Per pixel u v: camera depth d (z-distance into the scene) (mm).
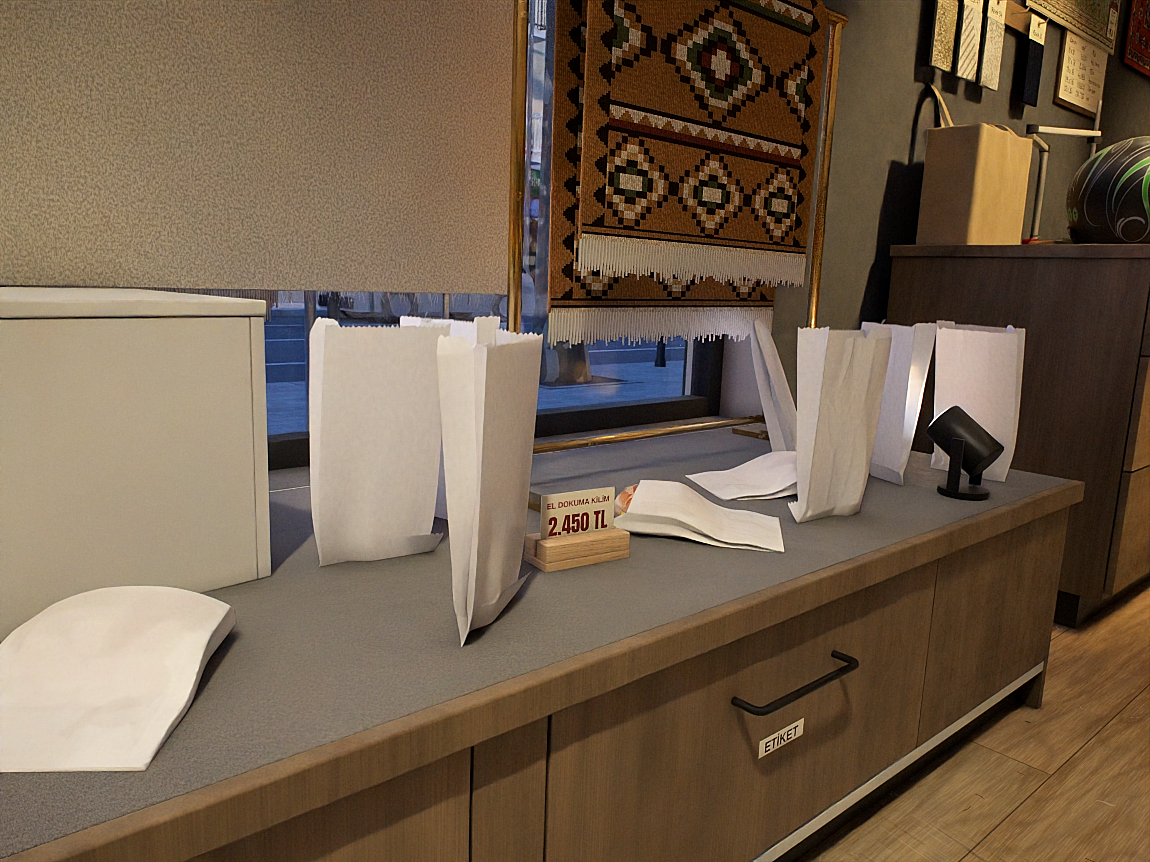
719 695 924
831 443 1213
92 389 774
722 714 933
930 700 1298
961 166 2172
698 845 942
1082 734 1550
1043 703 1662
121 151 1098
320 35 1243
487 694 688
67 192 1065
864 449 1247
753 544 1089
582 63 1311
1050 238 3080
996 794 1355
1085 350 1950
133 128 1103
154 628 685
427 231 1410
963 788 1368
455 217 1442
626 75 1277
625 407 1949
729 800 969
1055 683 1749
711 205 1451
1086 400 1957
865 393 1221
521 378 813
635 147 1312
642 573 988
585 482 1417
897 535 1178
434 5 1355
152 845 518
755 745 988
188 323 829
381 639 786
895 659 1195
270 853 593
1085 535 1984
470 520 778
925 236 2254
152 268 1143
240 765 580
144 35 1094
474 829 718
